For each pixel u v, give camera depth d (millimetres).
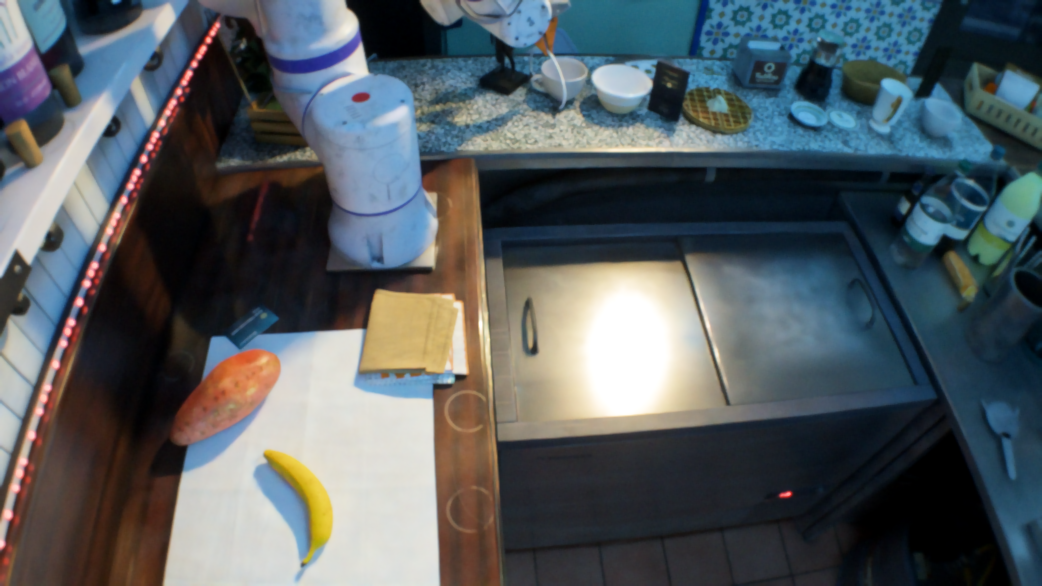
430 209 1101
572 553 1785
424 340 959
